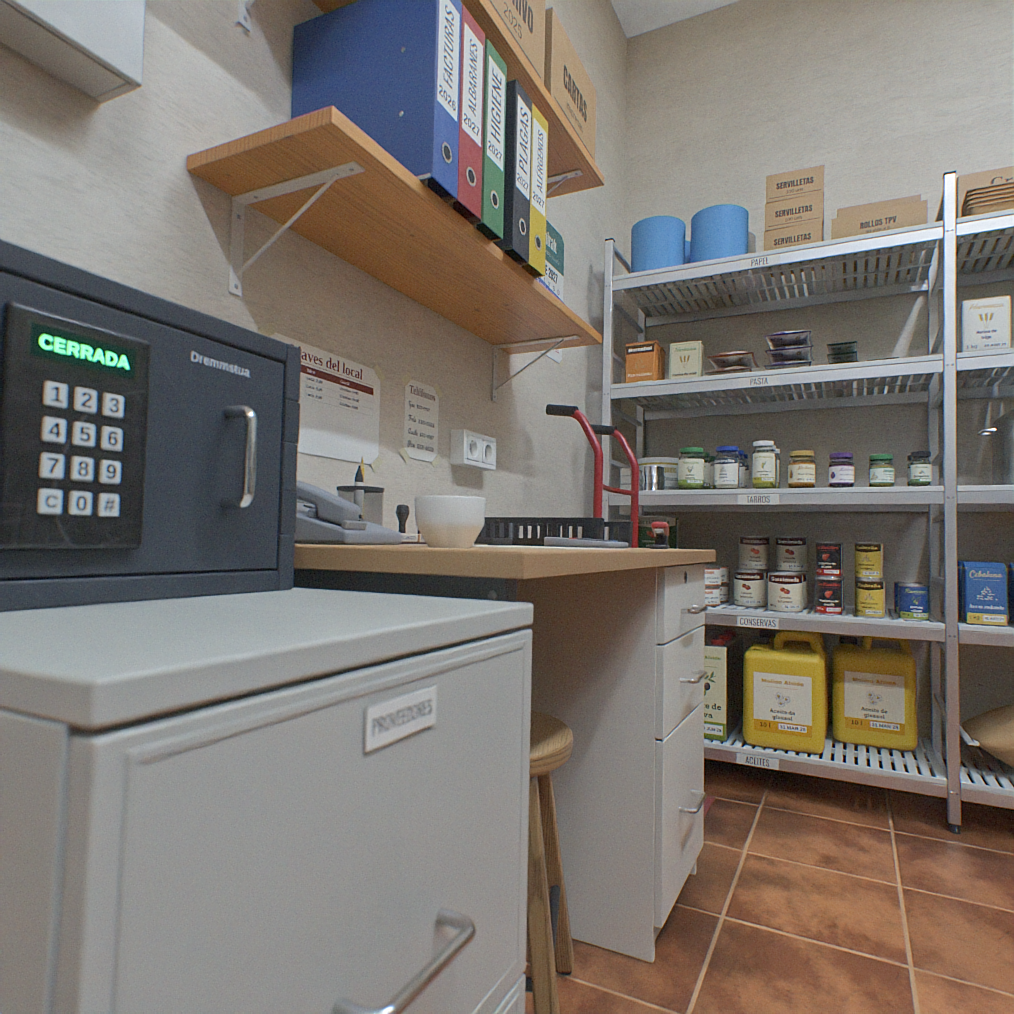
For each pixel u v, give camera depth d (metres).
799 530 2.455
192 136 0.980
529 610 0.637
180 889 0.307
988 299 1.884
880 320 2.373
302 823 0.374
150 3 0.924
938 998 1.164
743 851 1.694
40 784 0.283
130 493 0.566
